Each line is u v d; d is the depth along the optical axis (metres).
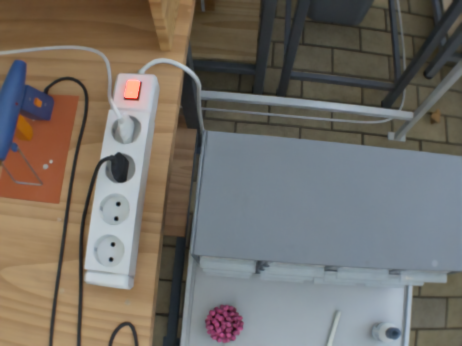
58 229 0.602
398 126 1.443
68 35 0.679
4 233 0.600
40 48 0.668
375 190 0.500
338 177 0.503
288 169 0.506
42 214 0.607
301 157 0.509
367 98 1.467
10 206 0.610
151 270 0.589
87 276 0.545
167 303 1.303
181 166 1.239
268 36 1.121
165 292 1.311
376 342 0.665
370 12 1.555
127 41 0.675
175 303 1.164
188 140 1.258
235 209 0.494
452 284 1.312
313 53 1.508
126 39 0.676
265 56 1.219
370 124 1.444
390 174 0.504
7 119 0.512
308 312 0.678
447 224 0.490
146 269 0.590
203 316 0.676
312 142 0.514
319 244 0.485
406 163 0.508
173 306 1.162
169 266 1.330
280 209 0.494
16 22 0.688
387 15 1.554
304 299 0.683
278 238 0.486
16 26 0.686
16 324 0.568
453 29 1.346
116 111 0.546
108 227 0.561
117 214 0.583
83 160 0.627
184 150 1.251
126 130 0.573
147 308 0.577
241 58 1.306
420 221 0.491
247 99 1.267
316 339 0.667
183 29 0.679
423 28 1.543
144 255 0.594
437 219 0.491
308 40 1.521
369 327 0.671
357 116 1.451
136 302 0.579
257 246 0.484
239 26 1.334
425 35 1.535
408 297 0.677
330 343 0.658
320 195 0.498
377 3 1.567
